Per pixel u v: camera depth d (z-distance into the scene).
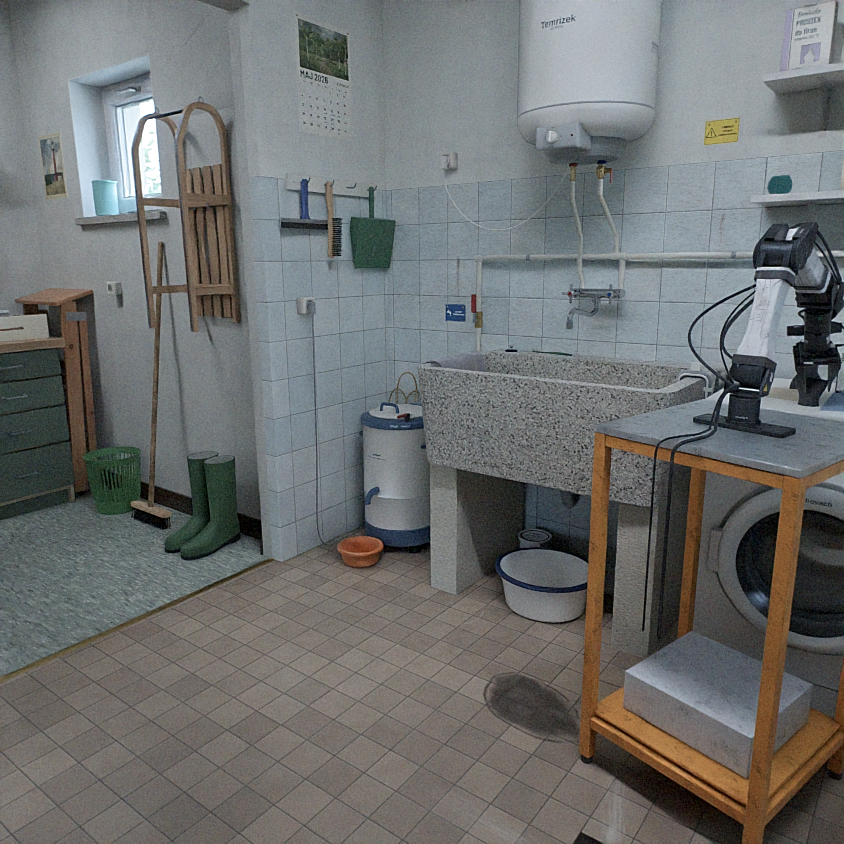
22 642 2.271
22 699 1.974
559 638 2.266
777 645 1.267
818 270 1.571
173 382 3.307
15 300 3.718
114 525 3.278
